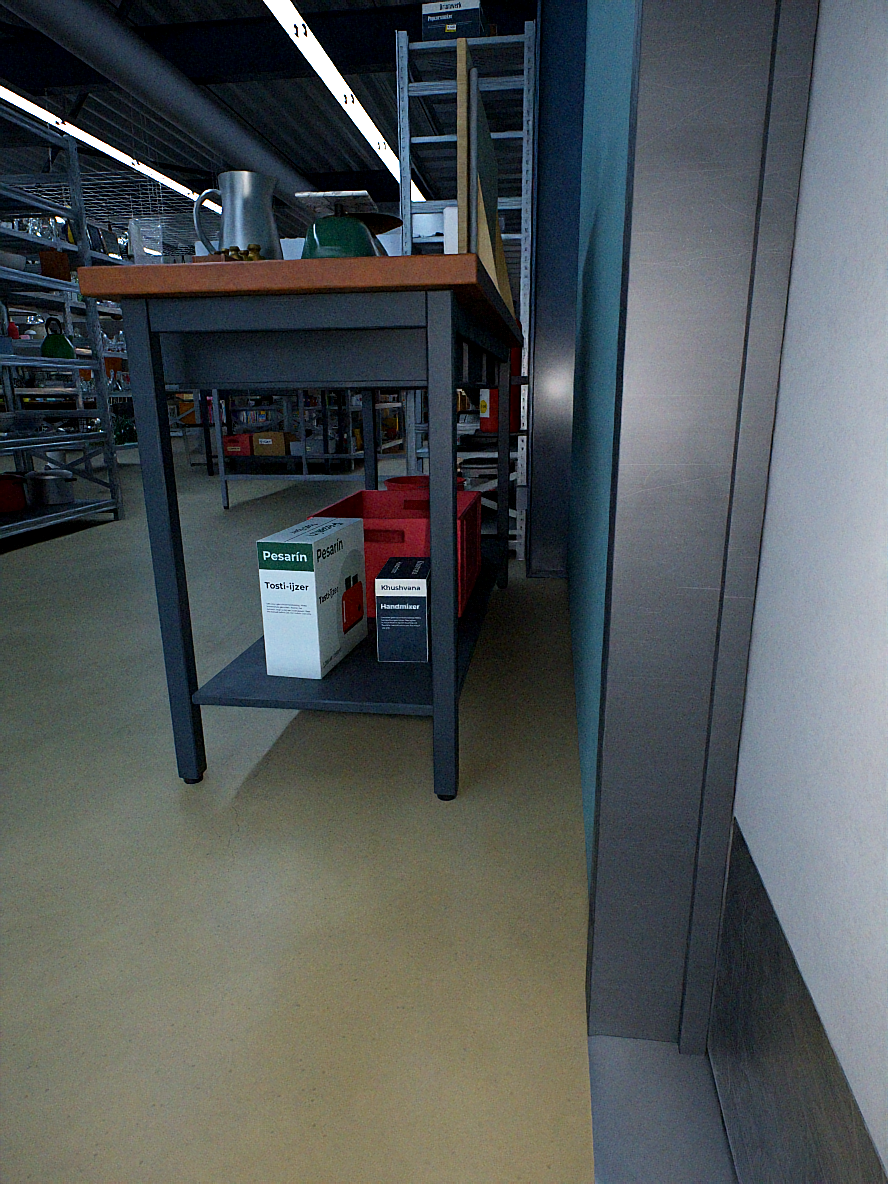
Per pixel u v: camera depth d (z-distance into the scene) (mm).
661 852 753
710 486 649
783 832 569
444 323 1088
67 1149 710
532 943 969
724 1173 679
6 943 979
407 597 1435
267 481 6135
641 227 601
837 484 482
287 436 6591
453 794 1301
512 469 3961
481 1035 831
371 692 1325
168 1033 838
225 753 1491
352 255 1119
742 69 563
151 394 1178
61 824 1249
